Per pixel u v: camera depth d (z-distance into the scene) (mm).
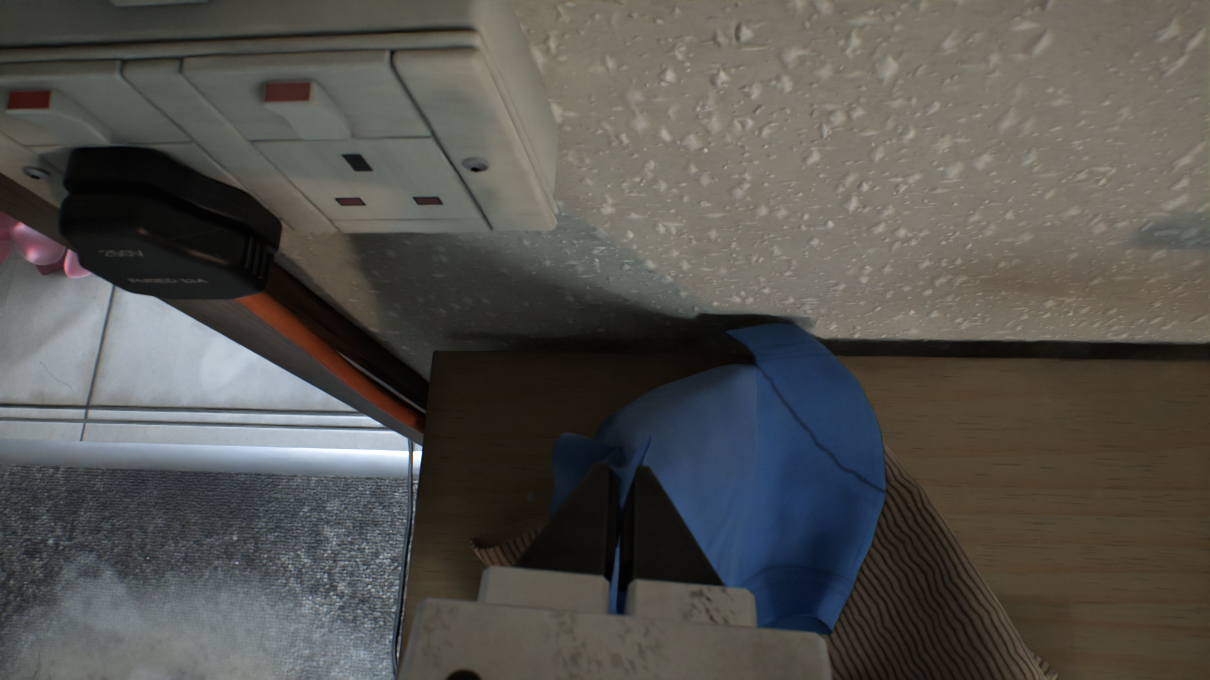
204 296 268
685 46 235
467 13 192
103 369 1419
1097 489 421
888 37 227
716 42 233
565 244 365
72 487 1367
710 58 240
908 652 381
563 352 476
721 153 288
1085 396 433
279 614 1268
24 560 1344
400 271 405
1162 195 299
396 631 1233
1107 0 210
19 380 1434
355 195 251
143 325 1432
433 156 227
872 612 393
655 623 154
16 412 1418
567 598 170
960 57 233
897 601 391
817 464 413
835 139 276
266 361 1384
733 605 172
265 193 253
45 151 235
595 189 317
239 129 219
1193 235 326
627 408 289
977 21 219
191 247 238
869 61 237
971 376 444
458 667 144
